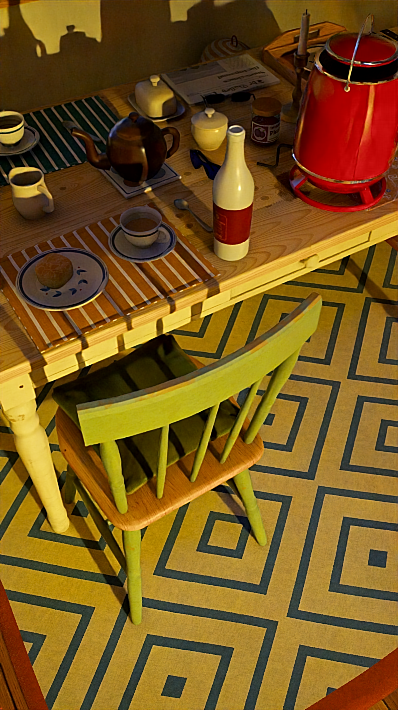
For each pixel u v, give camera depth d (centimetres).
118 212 148.6
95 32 215.8
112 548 159.0
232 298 147.9
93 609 165.2
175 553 174.8
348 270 247.8
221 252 136.5
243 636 160.9
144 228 137.7
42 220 146.6
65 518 175.0
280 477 189.9
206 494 186.3
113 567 172.3
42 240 142.1
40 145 166.0
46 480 157.0
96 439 97.5
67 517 179.1
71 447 143.6
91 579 170.3
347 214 148.1
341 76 129.5
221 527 179.7
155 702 151.4
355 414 204.4
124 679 154.6
